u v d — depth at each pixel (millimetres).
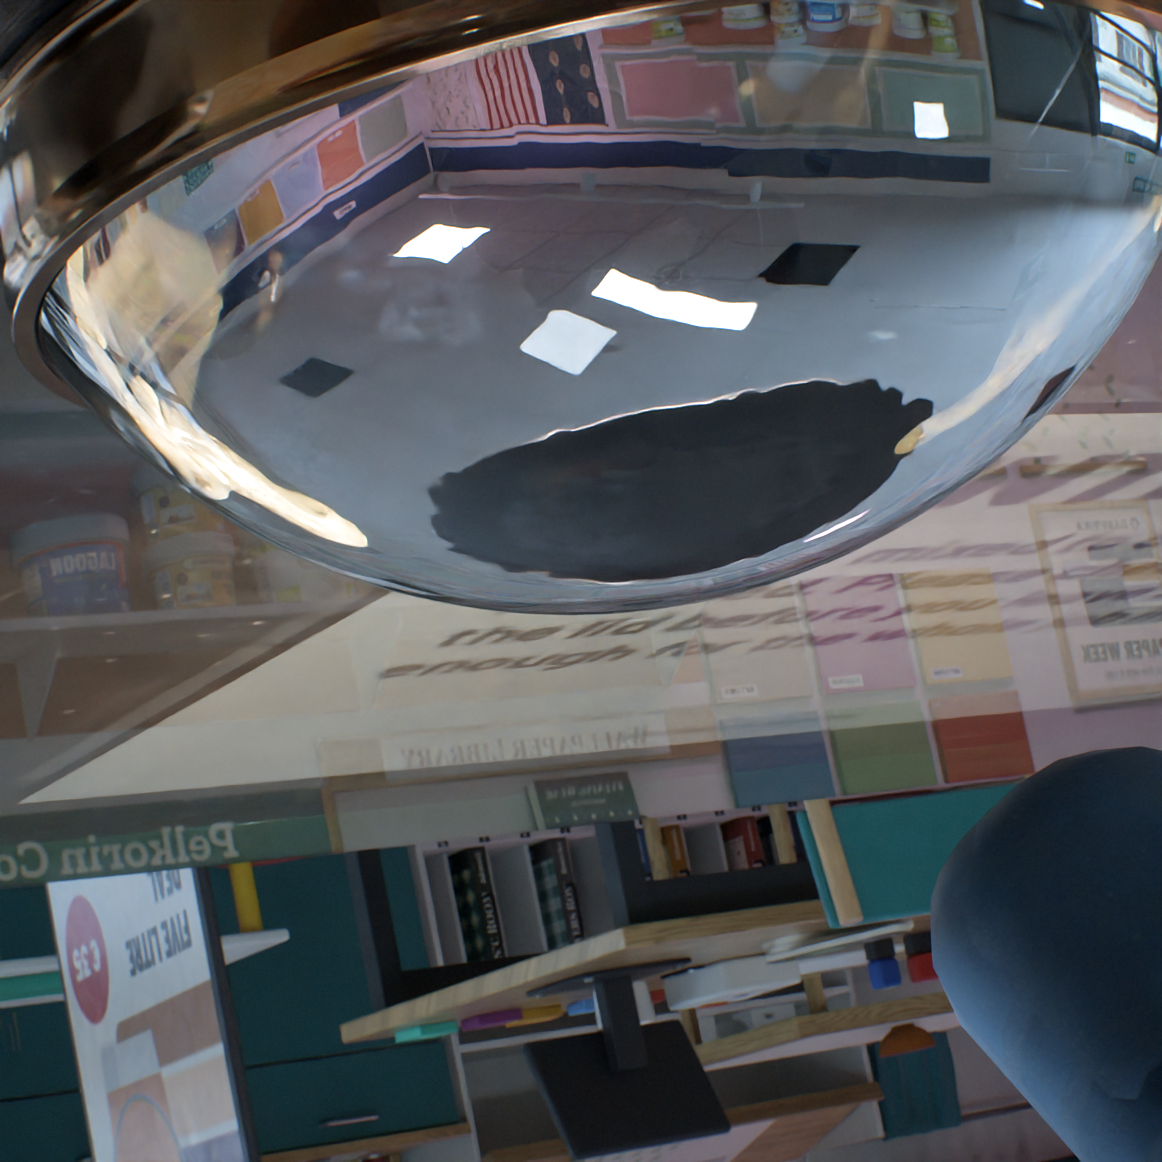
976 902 175
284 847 5896
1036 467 448
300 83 194
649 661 537
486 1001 4495
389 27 191
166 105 199
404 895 7695
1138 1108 165
